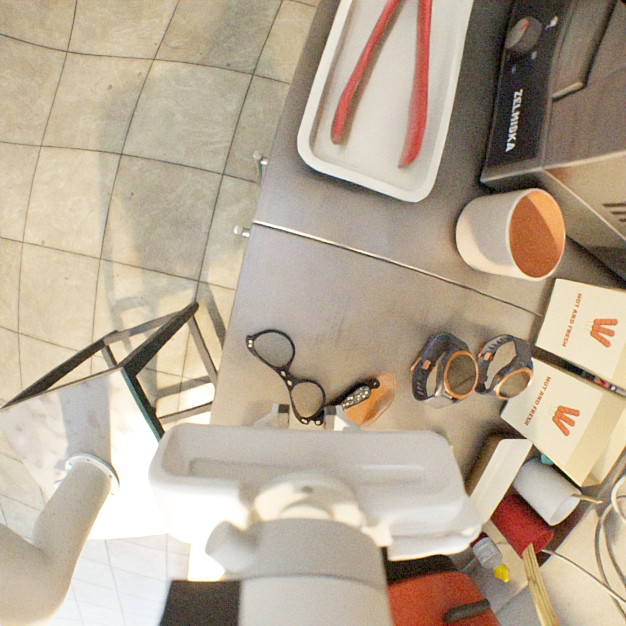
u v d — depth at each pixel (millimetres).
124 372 483
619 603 267
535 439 291
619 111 120
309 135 230
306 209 266
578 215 225
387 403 332
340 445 192
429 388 334
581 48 141
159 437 526
